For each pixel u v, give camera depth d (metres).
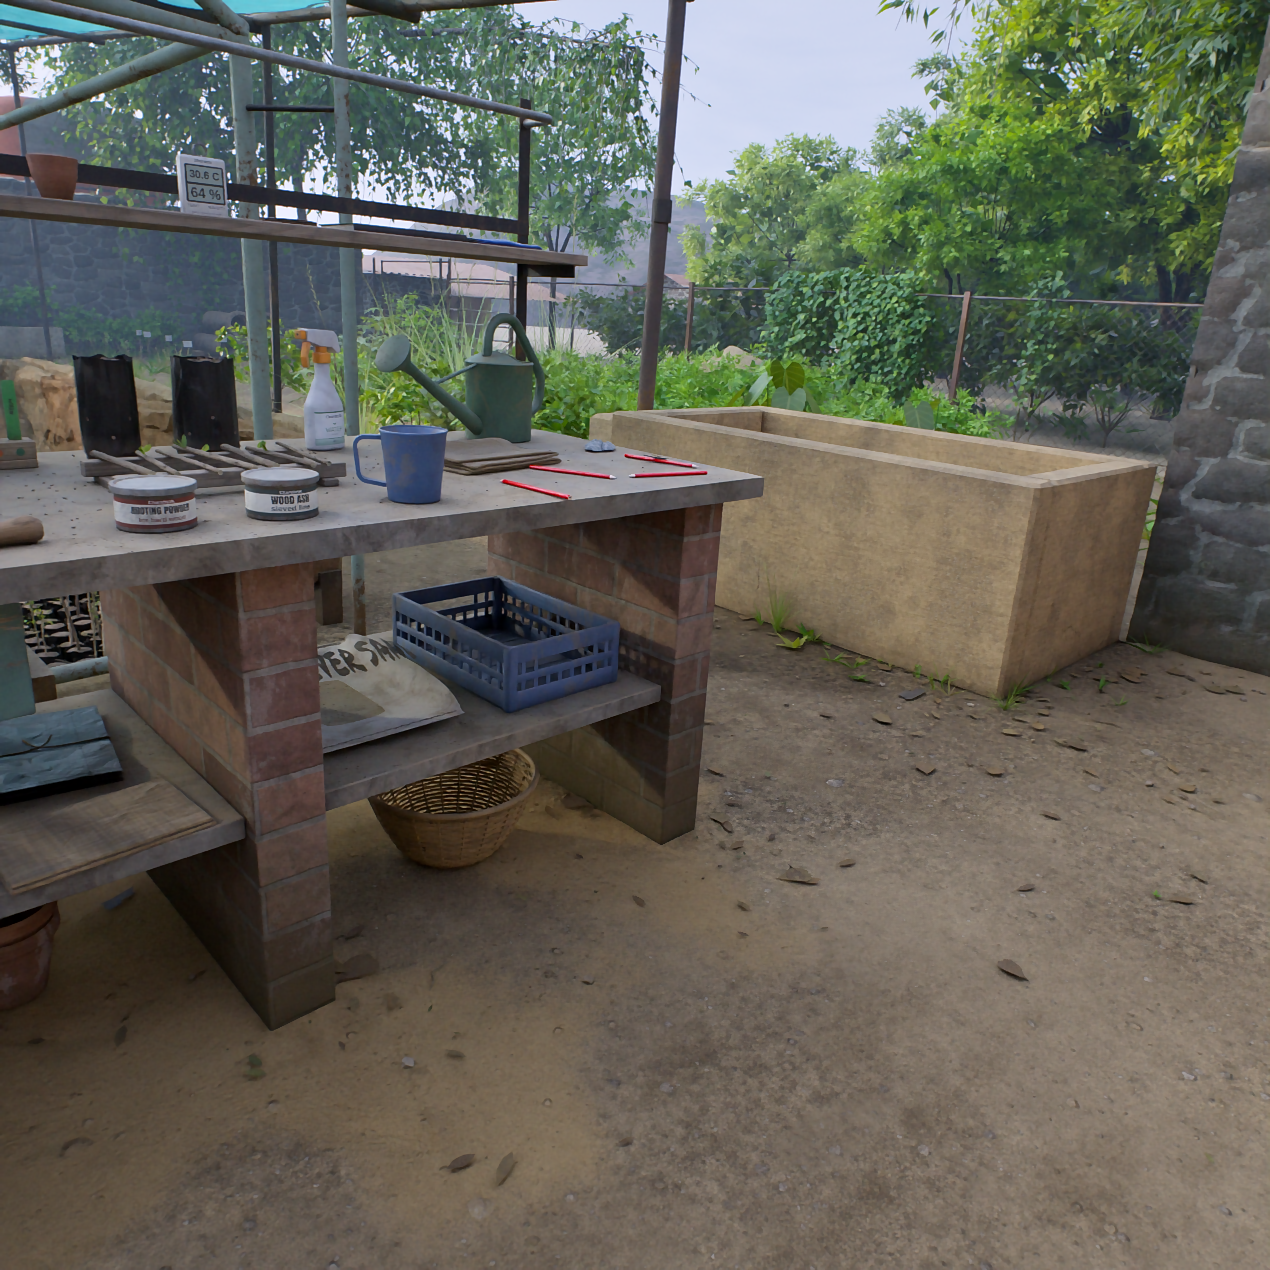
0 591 1.008
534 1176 1.265
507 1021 1.530
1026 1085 1.468
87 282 13.888
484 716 1.771
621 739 2.094
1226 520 3.319
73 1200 1.191
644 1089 1.415
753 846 2.081
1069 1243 1.216
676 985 1.636
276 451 1.594
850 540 3.260
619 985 1.626
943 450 3.897
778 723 2.728
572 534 2.088
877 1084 1.450
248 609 1.274
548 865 1.963
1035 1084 1.471
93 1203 1.189
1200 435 3.334
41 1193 1.197
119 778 1.461
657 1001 1.596
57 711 1.684
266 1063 1.422
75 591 1.059
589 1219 1.210
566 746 2.245
